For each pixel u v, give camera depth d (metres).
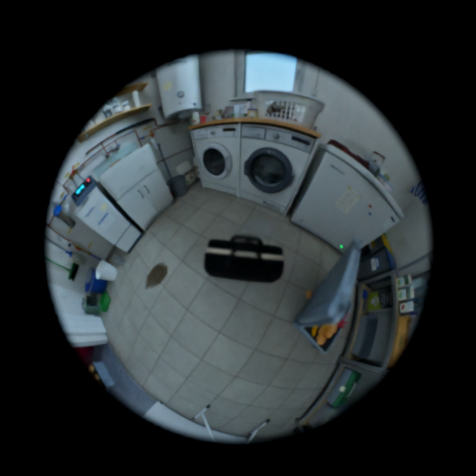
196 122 0.504
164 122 0.517
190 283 0.724
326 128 0.353
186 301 0.655
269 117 0.368
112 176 0.306
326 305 0.257
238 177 0.951
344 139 0.318
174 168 1.211
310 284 0.725
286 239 0.934
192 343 0.499
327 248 0.898
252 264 0.550
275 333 0.556
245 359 0.458
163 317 0.567
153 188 0.779
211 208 1.113
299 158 0.519
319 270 0.783
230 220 1.028
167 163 1.043
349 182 0.366
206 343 0.512
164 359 0.377
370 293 0.483
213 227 0.981
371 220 0.383
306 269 0.791
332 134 0.365
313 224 0.856
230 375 0.379
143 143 0.526
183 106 0.348
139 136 0.412
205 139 0.670
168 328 0.530
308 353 0.431
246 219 1.038
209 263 0.559
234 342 0.528
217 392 0.273
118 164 0.298
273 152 0.555
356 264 0.252
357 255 0.274
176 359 0.403
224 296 0.692
